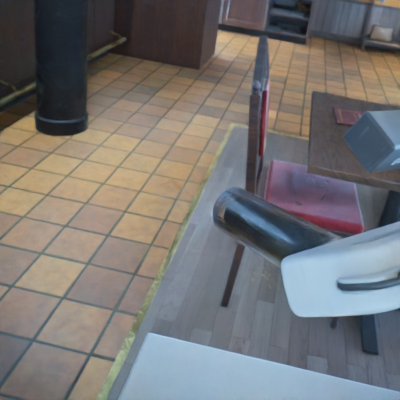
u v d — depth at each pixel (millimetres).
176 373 702
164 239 2178
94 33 4180
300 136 3531
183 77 4391
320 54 6092
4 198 2281
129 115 3408
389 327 1887
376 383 1637
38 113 2947
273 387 705
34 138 2878
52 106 2880
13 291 1765
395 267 258
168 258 2060
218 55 5296
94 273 1913
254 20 6368
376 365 1707
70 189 2435
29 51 3231
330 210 1725
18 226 2108
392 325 1900
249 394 689
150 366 706
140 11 4547
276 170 1948
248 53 5584
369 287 242
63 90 2852
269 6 6369
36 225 2133
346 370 1667
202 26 4513
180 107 3697
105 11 4318
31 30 3205
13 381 1442
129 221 2264
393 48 7015
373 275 249
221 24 6522
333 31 7052
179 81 4270
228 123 3550
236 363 734
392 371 1693
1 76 2977
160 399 661
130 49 4705
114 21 4622
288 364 1653
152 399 659
